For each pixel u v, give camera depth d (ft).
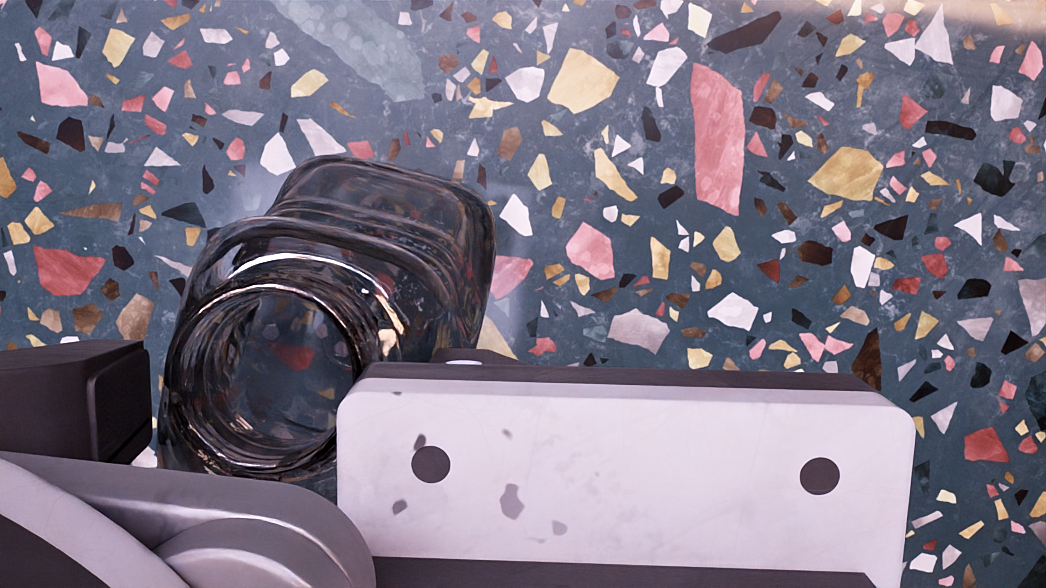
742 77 1.176
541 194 1.190
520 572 0.215
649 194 1.193
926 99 1.185
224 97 1.164
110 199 1.178
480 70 1.167
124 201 1.179
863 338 1.226
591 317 1.214
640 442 0.215
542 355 1.219
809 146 1.190
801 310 1.219
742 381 0.233
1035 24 1.175
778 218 1.202
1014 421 1.247
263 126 1.170
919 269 1.215
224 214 1.184
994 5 1.171
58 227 1.181
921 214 1.205
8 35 1.147
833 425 0.213
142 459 1.226
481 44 1.162
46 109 1.160
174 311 1.199
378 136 1.175
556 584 0.210
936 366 1.234
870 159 1.194
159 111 1.164
